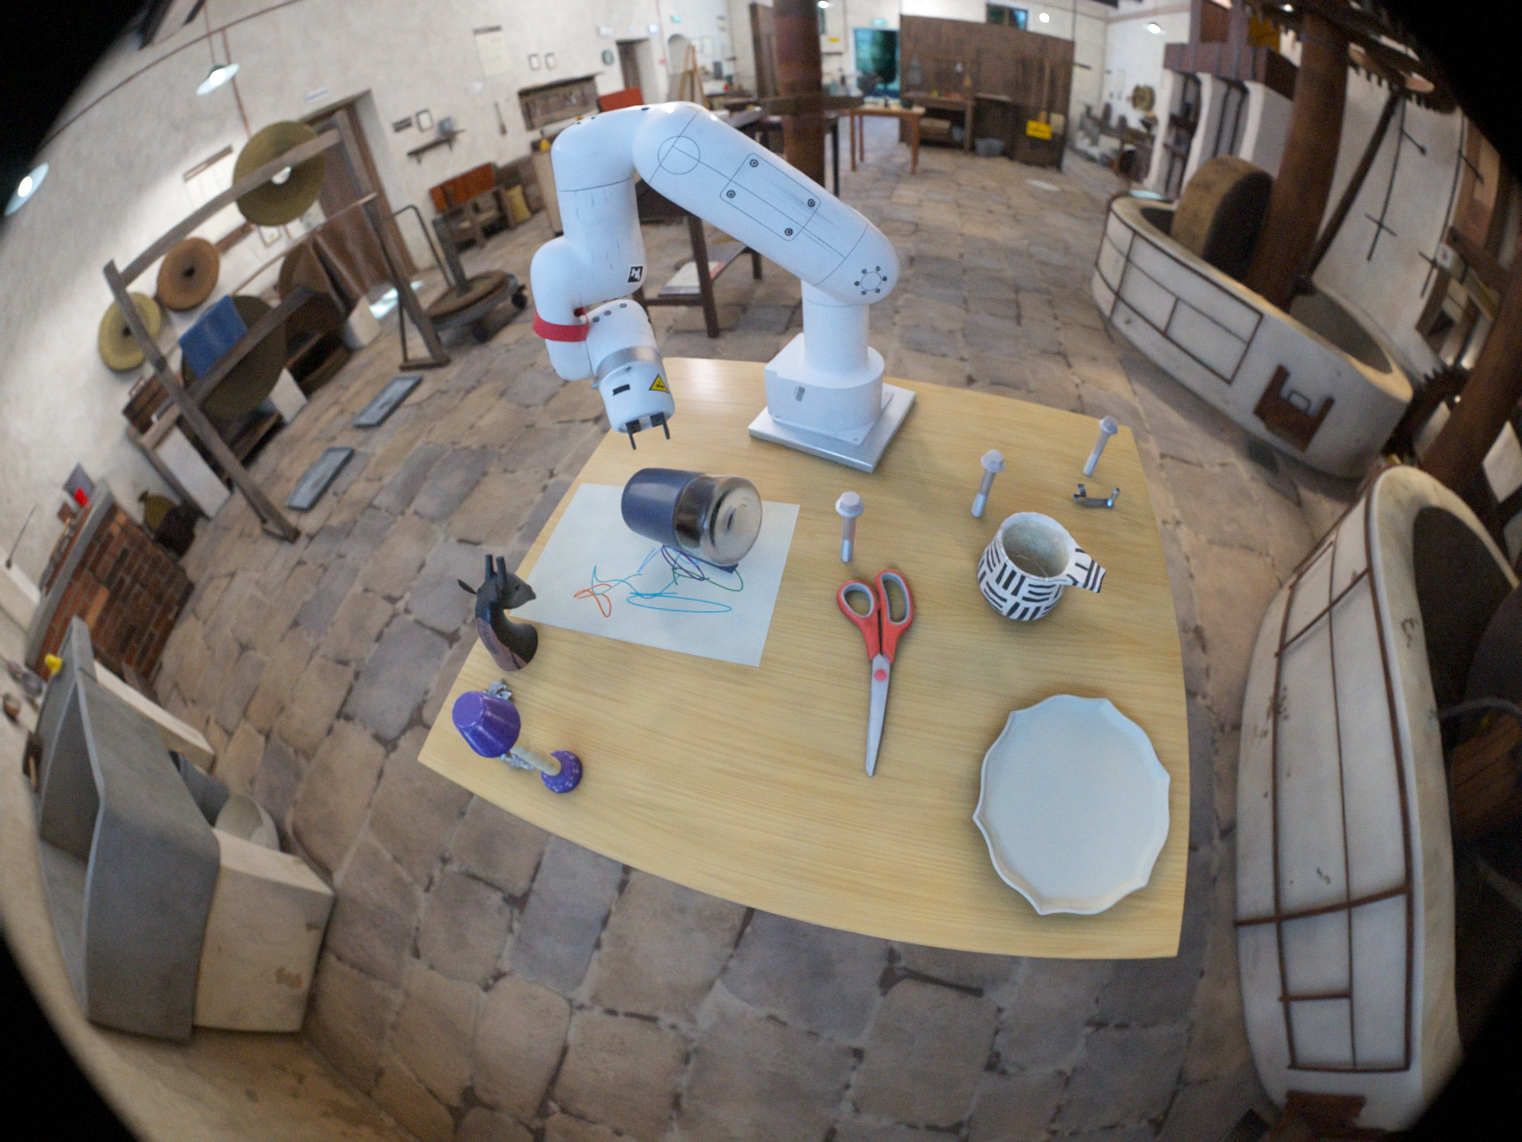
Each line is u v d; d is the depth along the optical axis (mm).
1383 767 436
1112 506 567
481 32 2839
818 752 437
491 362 2381
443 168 3518
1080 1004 720
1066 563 450
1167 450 1638
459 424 2062
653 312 2463
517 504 1695
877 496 604
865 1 6201
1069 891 332
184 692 1307
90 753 322
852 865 378
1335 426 1344
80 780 383
